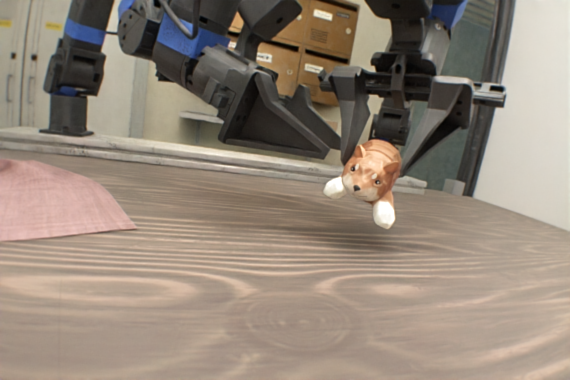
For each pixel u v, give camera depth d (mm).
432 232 380
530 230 502
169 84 1514
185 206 318
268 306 168
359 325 164
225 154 562
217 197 374
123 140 523
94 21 424
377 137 699
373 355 141
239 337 139
